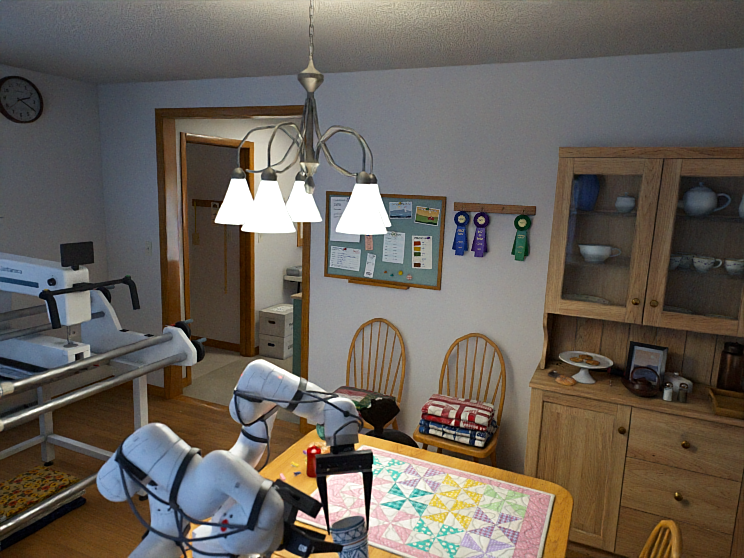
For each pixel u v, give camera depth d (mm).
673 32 2275
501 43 2522
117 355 2484
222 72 3484
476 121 3028
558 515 1722
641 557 1600
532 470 2717
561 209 2589
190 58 3108
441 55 2794
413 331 3377
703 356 2705
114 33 2628
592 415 2560
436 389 3370
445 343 3299
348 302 3541
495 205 3038
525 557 1516
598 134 2783
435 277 3254
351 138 3361
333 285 3570
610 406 2516
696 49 2534
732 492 2361
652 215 2434
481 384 3242
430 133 3147
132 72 3626
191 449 976
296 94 3477
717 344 2673
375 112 3270
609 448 2554
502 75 2935
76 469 3293
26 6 2264
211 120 4564
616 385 2659
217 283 5567
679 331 2733
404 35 2443
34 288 2460
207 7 2155
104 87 4157
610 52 2628
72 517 2842
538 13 2075
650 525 2521
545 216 2948
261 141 5213
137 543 2658
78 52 3090
